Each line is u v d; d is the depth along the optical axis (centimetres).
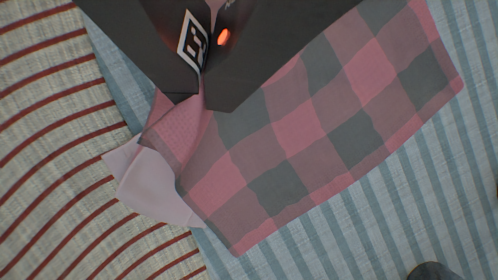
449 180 17.0
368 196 16.2
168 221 13.1
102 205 13.5
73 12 12.0
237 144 12.7
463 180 17.1
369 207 16.3
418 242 17.3
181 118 8.2
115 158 12.6
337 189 15.6
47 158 12.8
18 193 12.8
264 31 5.5
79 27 12.1
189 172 10.6
